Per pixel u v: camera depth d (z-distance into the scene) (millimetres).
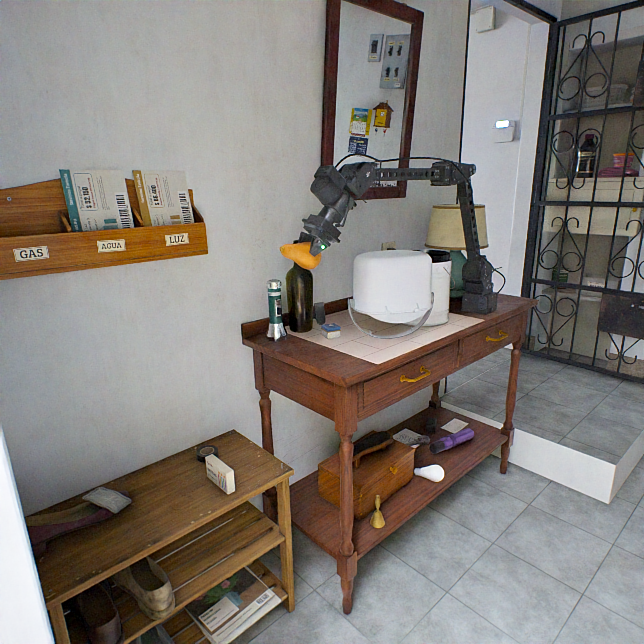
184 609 1424
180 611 1417
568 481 1947
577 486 1923
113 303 1165
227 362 1439
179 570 1213
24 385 1064
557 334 3012
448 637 1319
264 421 1509
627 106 2257
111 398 1210
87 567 956
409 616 1386
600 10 2262
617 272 2685
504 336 1651
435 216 1813
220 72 1238
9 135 954
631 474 2029
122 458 1264
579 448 1909
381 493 1550
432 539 1683
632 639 1303
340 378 1132
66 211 1046
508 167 2892
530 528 1726
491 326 1649
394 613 1396
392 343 1351
